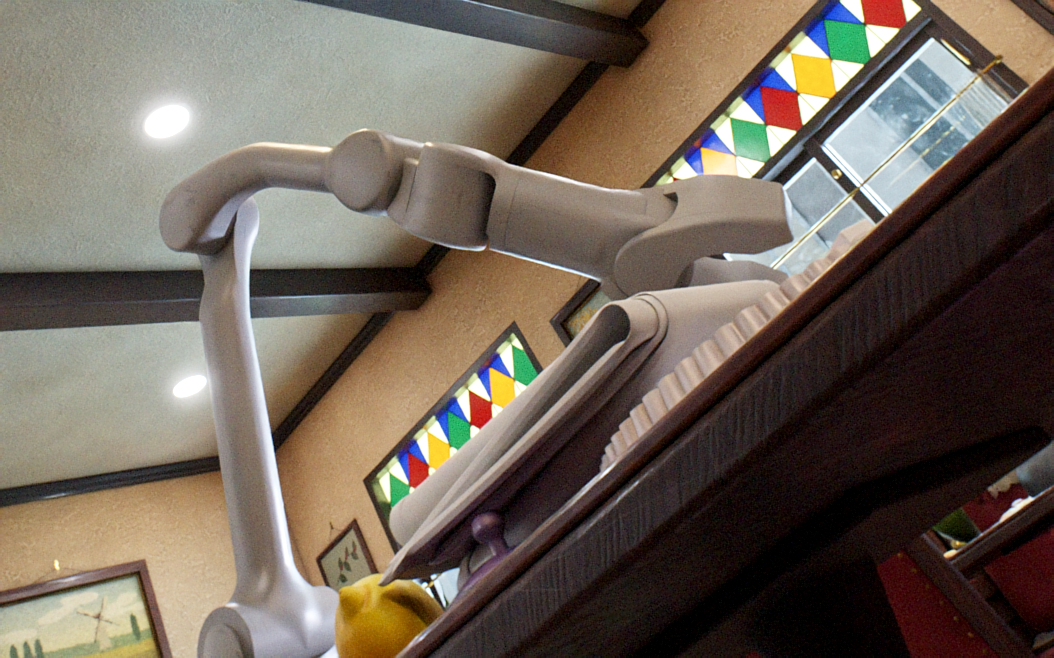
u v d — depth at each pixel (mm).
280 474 5126
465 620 402
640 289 711
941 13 3169
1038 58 2954
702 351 402
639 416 421
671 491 344
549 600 373
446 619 407
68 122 3038
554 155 4182
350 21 3285
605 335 458
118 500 4635
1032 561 2649
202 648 769
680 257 696
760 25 3606
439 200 754
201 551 4664
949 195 296
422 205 761
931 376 353
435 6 3207
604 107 4038
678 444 346
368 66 3484
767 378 326
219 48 3106
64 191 3239
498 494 496
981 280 288
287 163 889
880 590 568
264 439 854
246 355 888
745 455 328
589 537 365
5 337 3627
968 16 3110
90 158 3187
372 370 4762
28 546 4261
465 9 3284
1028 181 281
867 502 457
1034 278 315
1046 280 326
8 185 3109
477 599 397
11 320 3344
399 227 4319
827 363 313
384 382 4692
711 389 339
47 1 2700
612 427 462
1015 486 2718
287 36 3203
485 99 3940
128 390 4253
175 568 4535
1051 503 1840
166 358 4212
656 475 349
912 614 1733
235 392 866
